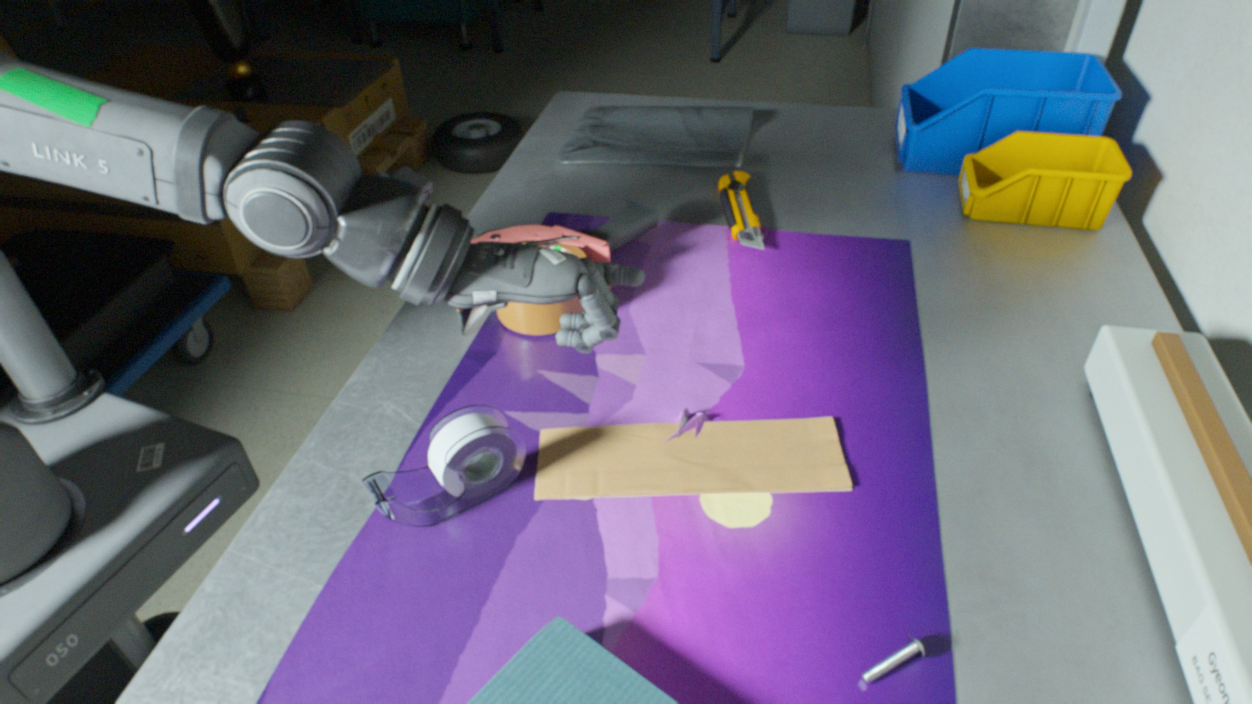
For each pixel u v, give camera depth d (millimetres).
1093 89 1028
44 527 691
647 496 649
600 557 604
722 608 567
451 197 2726
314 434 717
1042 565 587
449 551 613
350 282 2344
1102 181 894
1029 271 879
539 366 779
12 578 683
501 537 621
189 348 2020
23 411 838
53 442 811
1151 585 571
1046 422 700
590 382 758
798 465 665
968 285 862
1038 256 902
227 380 2019
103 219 2093
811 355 779
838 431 698
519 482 665
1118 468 641
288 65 2748
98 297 1796
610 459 676
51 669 668
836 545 606
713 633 552
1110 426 664
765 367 767
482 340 813
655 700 486
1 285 761
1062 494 638
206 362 2077
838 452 675
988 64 1085
